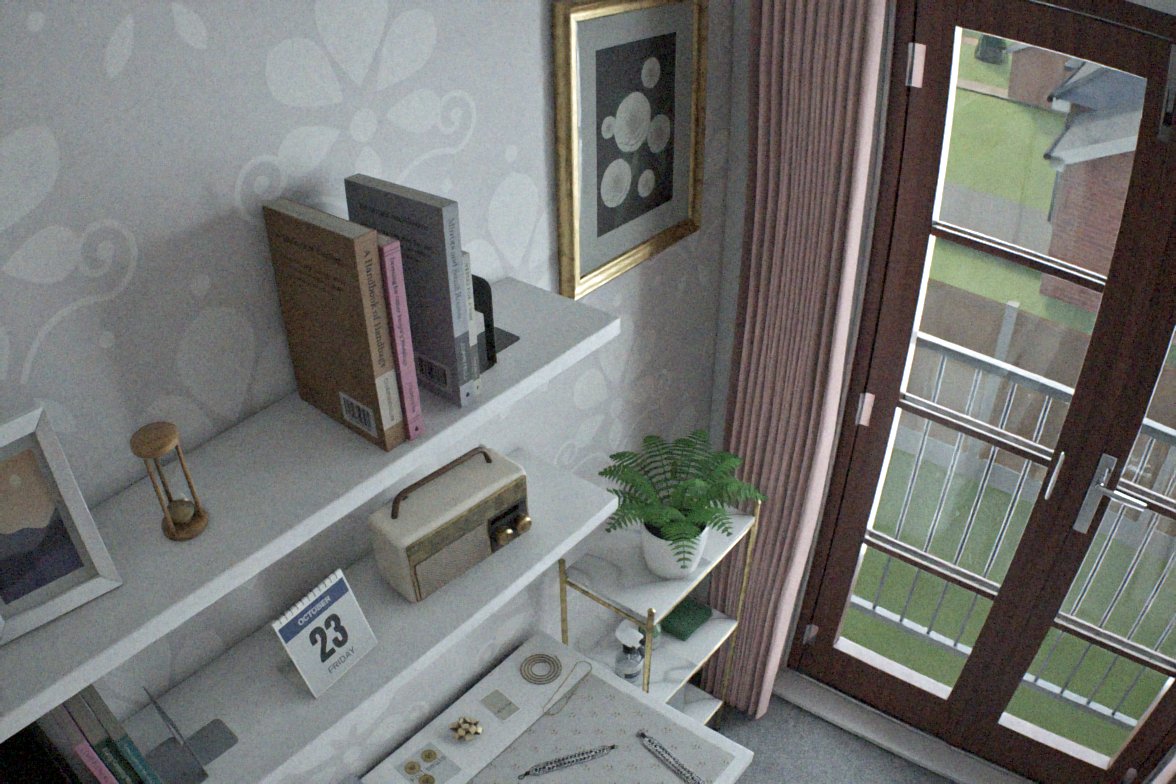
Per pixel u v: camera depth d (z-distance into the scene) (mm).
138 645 754
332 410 1042
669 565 1714
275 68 912
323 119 994
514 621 1755
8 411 779
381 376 944
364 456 988
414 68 1074
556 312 1266
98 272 824
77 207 778
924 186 1629
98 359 857
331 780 1440
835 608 2299
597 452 1780
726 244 1905
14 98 676
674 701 2169
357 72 1006
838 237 1587
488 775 1488
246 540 865
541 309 1275
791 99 1513
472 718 1575
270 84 915
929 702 2203
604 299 1609
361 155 1061
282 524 888
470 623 1215
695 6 1486
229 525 884
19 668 688
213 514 899
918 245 1697
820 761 2248
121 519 886
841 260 1620
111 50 743
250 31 866
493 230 1307
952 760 2168
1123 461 1550
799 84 1492
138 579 808
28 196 727
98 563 775
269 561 869
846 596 2253
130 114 790
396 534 1170
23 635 726
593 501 1425
